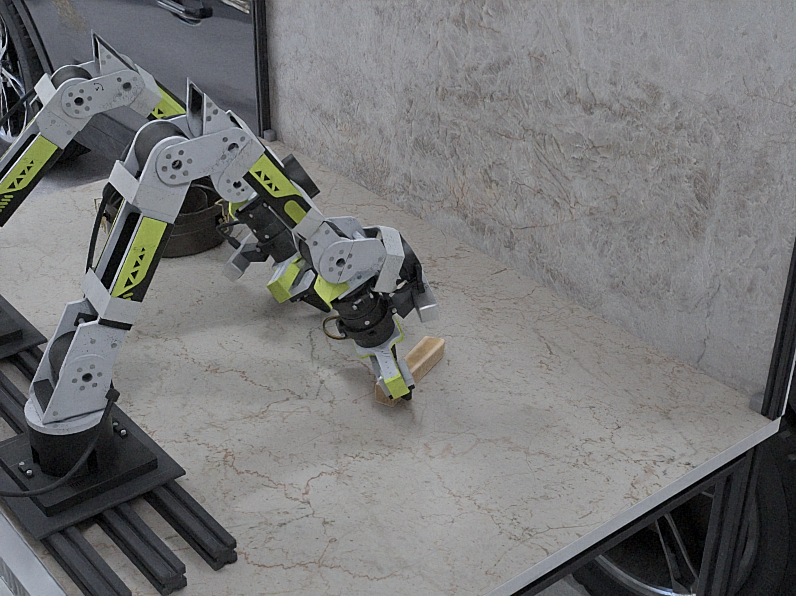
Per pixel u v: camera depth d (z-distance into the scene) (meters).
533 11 1.711
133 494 1.378
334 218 1.478
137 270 1.312
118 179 1.303
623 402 1.609
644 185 1.649
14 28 3.815
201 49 2.983
